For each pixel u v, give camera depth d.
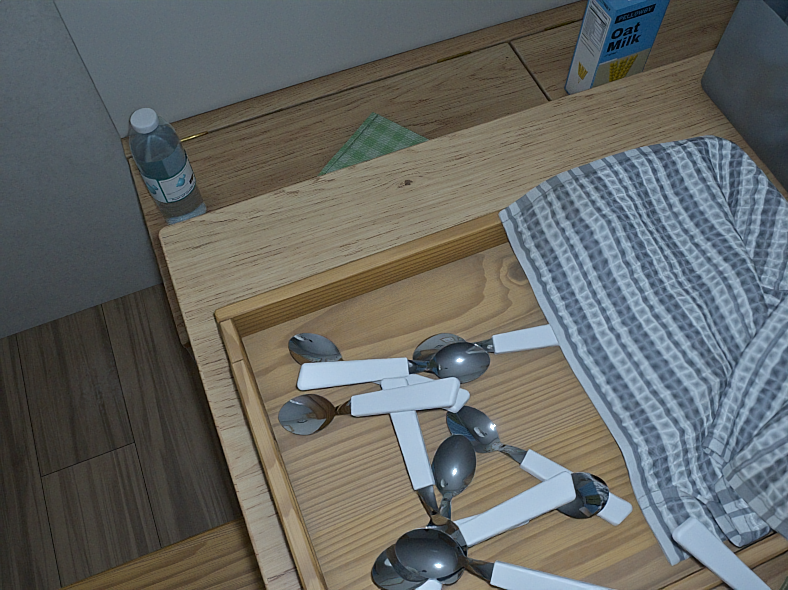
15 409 1.376
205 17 0.986
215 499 1.290
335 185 0.675
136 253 1.393
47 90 1.011
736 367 0.531
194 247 0.644
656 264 0.578
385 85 1.154
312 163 1.080
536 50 1.187
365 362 0.541
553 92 1.142
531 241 0.607
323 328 0.592
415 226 0.652
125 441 1.343
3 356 1.430
